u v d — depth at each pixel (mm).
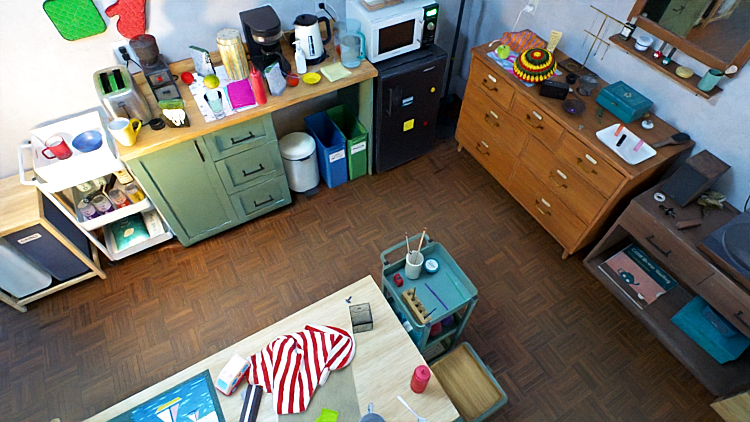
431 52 2482
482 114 2665
